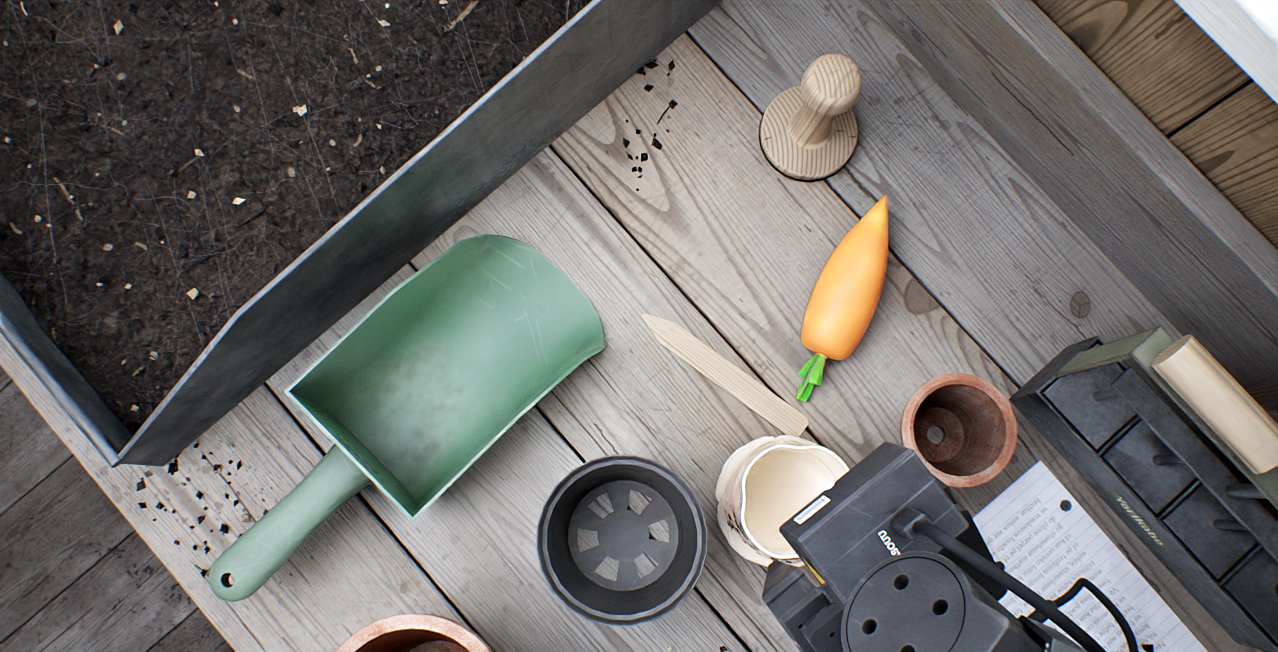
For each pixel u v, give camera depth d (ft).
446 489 2.544
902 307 2.605
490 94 2.150
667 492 2.443
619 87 2.674
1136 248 2.479
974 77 2.519
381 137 2.528
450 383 2.570
